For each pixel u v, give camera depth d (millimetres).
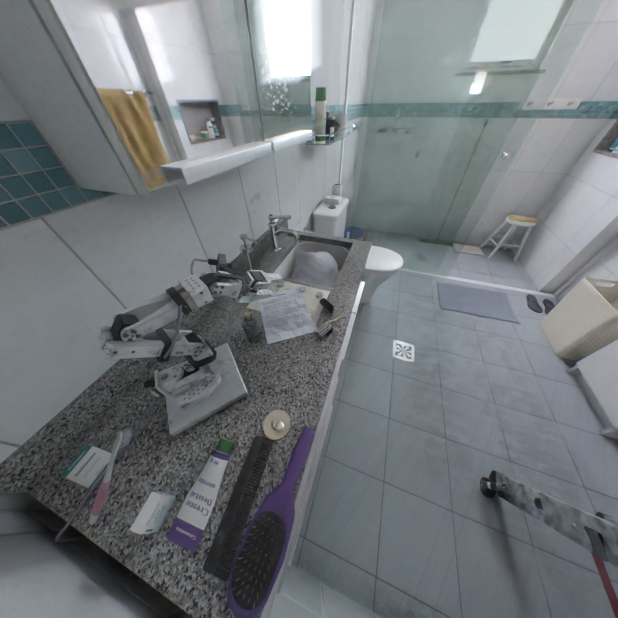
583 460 1058
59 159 314
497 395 1295
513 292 1985
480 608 753
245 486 357
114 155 274
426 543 864
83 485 359
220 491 355
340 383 1358
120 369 450
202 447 401
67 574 285
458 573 810
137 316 325
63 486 361
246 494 350
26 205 295
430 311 1815
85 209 353
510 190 2206
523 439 1126
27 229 300
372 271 1540
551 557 835
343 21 1174
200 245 598
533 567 818
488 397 1286
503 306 1841
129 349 298
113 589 298
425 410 1235
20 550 285
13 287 301
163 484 362
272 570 283
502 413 1220
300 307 669
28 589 241
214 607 273
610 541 549
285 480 351
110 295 417
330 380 495
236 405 456
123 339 286
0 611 207
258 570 281
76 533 377
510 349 1532
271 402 460
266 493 353
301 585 661
